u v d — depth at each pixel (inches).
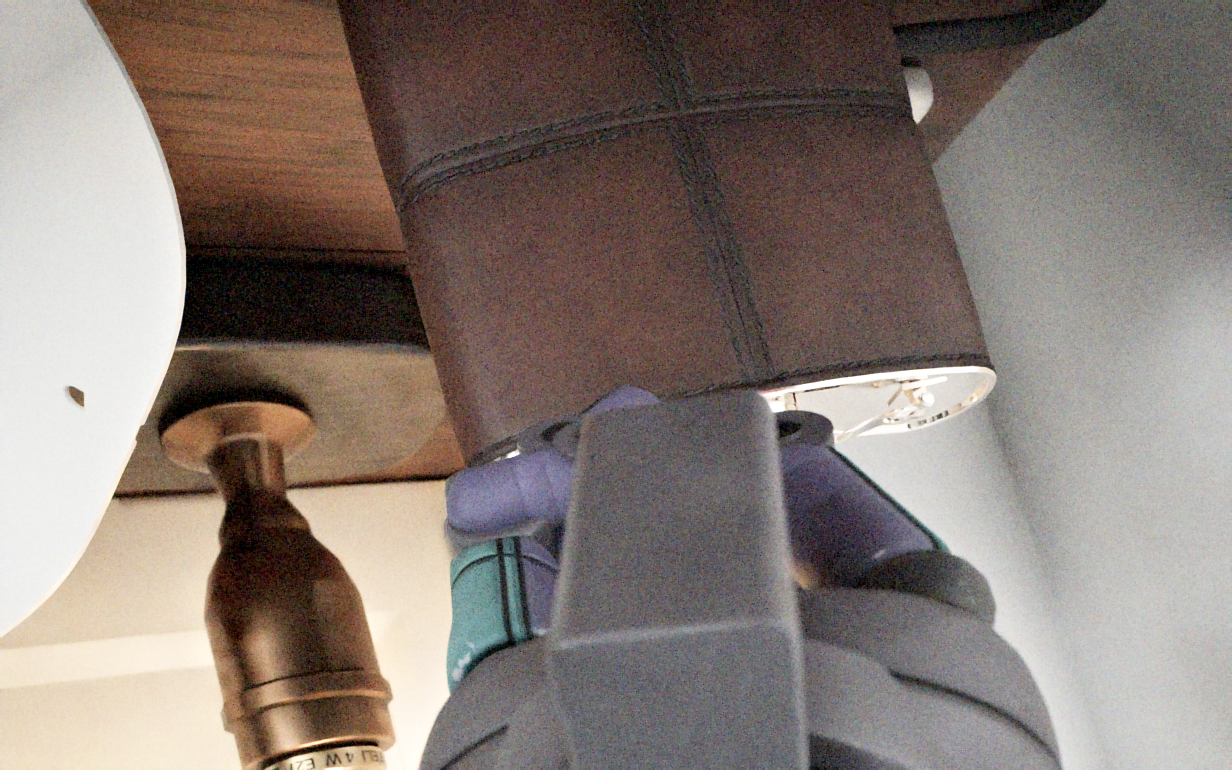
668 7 7.83
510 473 5.50
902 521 4.52
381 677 11.49
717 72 7.79
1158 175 19.40
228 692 11.24
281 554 11.27
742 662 2.62
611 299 7.43
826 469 4.87
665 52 7.78
